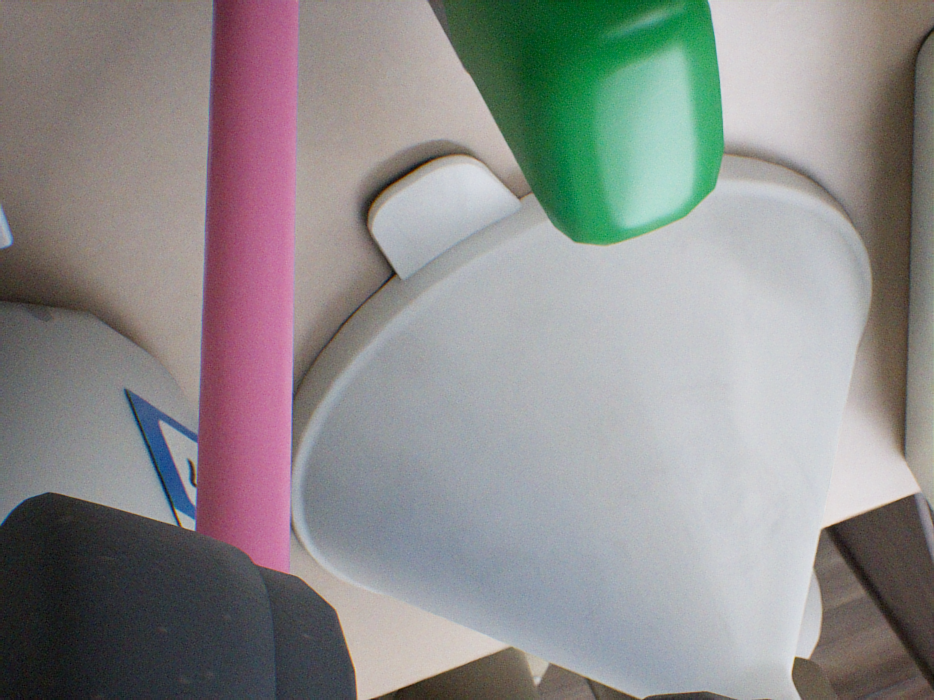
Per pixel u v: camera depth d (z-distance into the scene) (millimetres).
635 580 463
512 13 340
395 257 452
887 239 510
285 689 89
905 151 492
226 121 124
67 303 433
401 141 436
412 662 553
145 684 86
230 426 117
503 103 358
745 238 470
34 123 401
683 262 463
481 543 469
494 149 446
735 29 448
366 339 460
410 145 437
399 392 462
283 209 122
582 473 460
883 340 535
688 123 353
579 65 338
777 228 475
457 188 445
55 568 90
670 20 339
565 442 459
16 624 90
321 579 518
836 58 464
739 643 465
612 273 458
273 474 117
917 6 462
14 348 411
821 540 2319
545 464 460
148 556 91
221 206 122
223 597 90
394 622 540
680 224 463
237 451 116
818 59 462
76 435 406
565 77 339
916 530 1818
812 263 483
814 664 1113
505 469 462
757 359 470
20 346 413
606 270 458
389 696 2202
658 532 461
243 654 88
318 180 435
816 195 483
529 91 344
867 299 515
